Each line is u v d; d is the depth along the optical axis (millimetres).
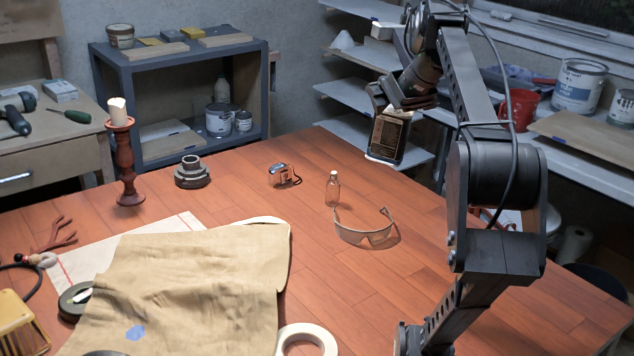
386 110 1031
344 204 1477
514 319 1128
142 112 2345
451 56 706
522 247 502
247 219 1391
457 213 501
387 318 1111
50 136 1602
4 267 1174
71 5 1979
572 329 1111
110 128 1300
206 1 2317
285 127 2931
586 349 1066
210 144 2259
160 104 2385
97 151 1714
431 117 2161
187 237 1307
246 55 2363
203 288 1070
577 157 1795
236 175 1582
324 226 1382
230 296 1048
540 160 505
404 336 798
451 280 1225
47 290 1129
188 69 2400
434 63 876
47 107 1781
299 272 1221
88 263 1208
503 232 509
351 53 2581
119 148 1350
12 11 1743
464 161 504
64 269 1187
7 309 966
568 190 2455
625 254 2235
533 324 1118
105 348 1001
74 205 1405
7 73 1938
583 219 2440
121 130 1305
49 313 1073
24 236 1282
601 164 1760
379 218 1427
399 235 1365
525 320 1127
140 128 2312
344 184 1570
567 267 2050
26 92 1721
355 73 3105
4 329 929
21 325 946
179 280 1172
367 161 1701
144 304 1054
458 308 564
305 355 1016
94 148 1704
